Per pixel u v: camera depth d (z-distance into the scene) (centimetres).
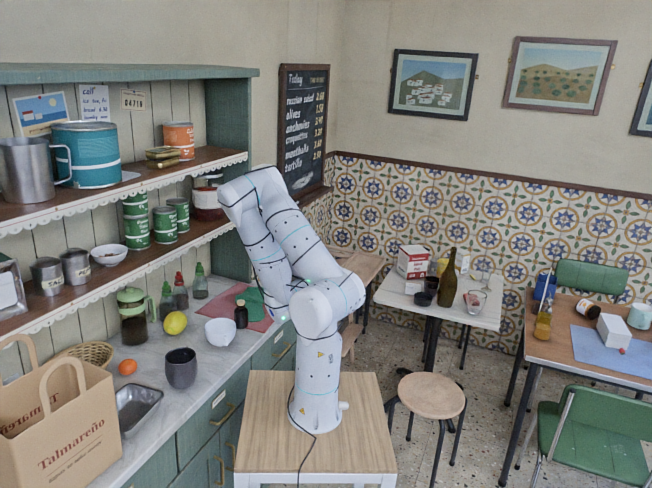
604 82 249.9
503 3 258.0
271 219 129.9
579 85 255.7
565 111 261.2
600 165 265.0
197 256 195.9
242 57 201.9
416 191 311.2
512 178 284.2
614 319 208.2
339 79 306.7
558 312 226.9
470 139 287.5
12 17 112.1
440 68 280.1
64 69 101.1
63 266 123.5
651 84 243.3
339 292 122.0
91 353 145.3
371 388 150.0
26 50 116.7
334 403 132.4
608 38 244.9
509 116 275.0
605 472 176.3
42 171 108.9
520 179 282.6
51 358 137.0
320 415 130.4
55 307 114.9
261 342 164.4
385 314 350.8
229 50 192.5
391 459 123.9
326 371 125.5
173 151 148.5
